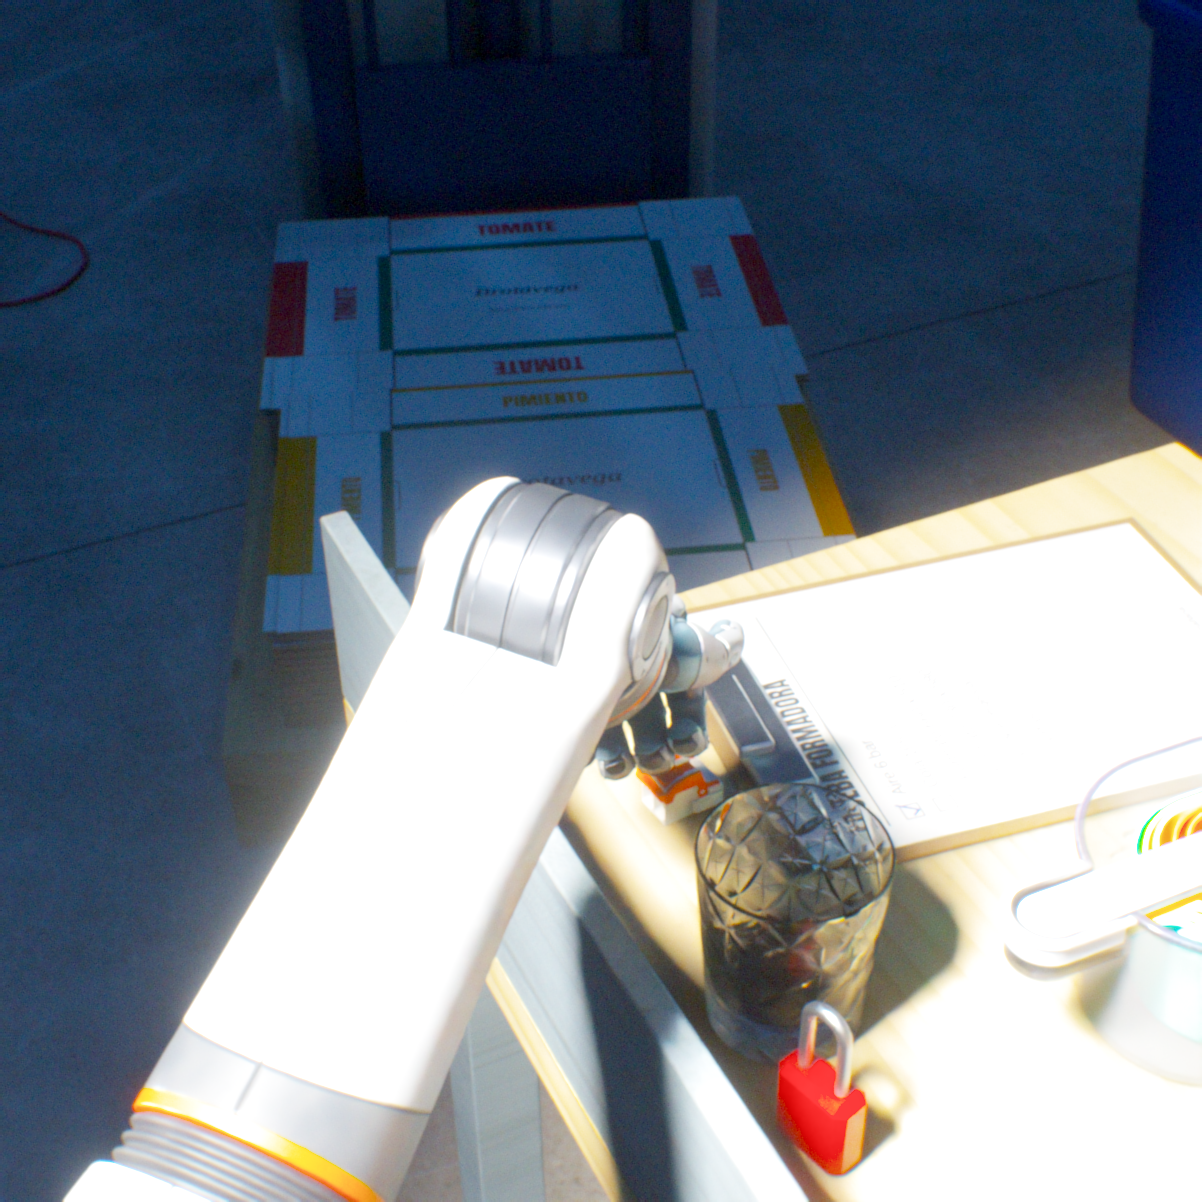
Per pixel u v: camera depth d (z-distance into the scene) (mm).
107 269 3326
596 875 893
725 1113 635
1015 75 4009
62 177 3658
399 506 2178
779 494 2186
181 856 2113
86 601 2513
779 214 3464
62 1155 1785
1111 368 2977
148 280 3288
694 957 850
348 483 2220
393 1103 496
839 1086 727
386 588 885
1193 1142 763
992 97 3910
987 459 2764
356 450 2280
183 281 3282
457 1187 1748
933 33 4226
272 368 2548
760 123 3818
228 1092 481
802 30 4257
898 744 960
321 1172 477
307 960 500
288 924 509
